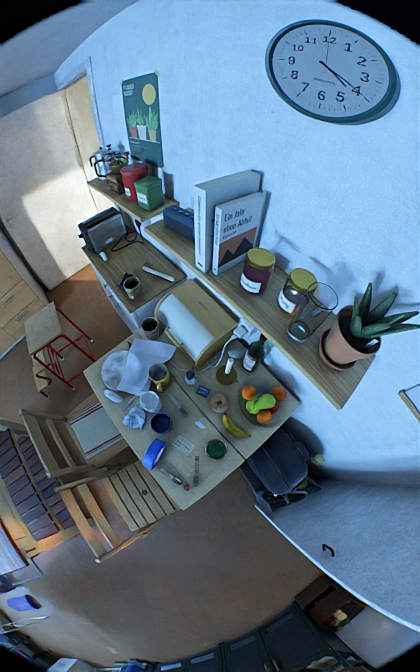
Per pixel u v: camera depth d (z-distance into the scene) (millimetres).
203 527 1278
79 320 2002
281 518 930
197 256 567
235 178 411
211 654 516
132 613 820
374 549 348
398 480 636
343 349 399
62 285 2209
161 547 1186
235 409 960
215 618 847
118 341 1911
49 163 1165
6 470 959
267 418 845
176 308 1024
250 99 289
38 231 1582
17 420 1529
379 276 380
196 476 811
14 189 1097
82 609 740
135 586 986
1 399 1596
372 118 157
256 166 435
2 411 1545
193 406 962
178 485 811
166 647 597
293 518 875
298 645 366
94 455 1091
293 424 1236
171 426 859
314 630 456
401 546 281
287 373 957
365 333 368
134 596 929
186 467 846
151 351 1070
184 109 414
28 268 1866
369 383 575
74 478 1377
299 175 374
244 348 1088
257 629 720
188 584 1034
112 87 456
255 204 460
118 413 936
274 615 834
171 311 1031
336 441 930
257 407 854
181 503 777
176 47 210
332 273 484
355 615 483
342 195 334
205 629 771
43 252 1783
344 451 915
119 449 1119
